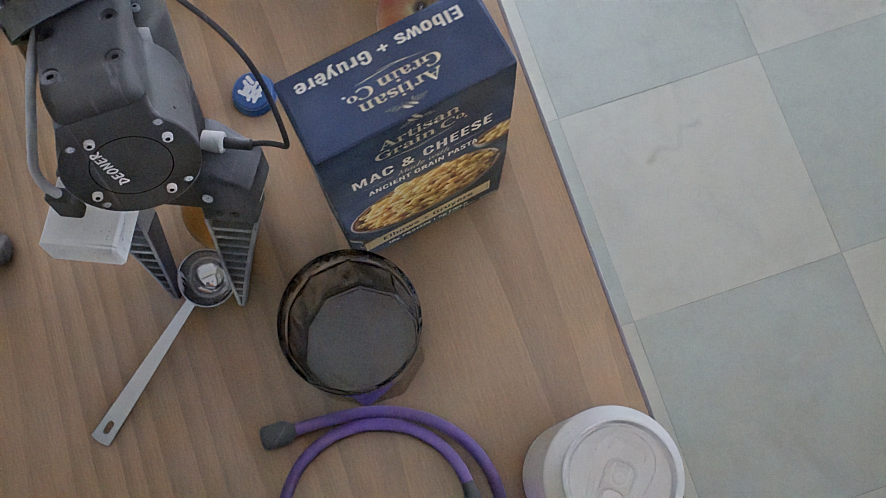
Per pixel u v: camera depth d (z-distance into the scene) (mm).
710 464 1318
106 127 397
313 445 617
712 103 1423
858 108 1417
